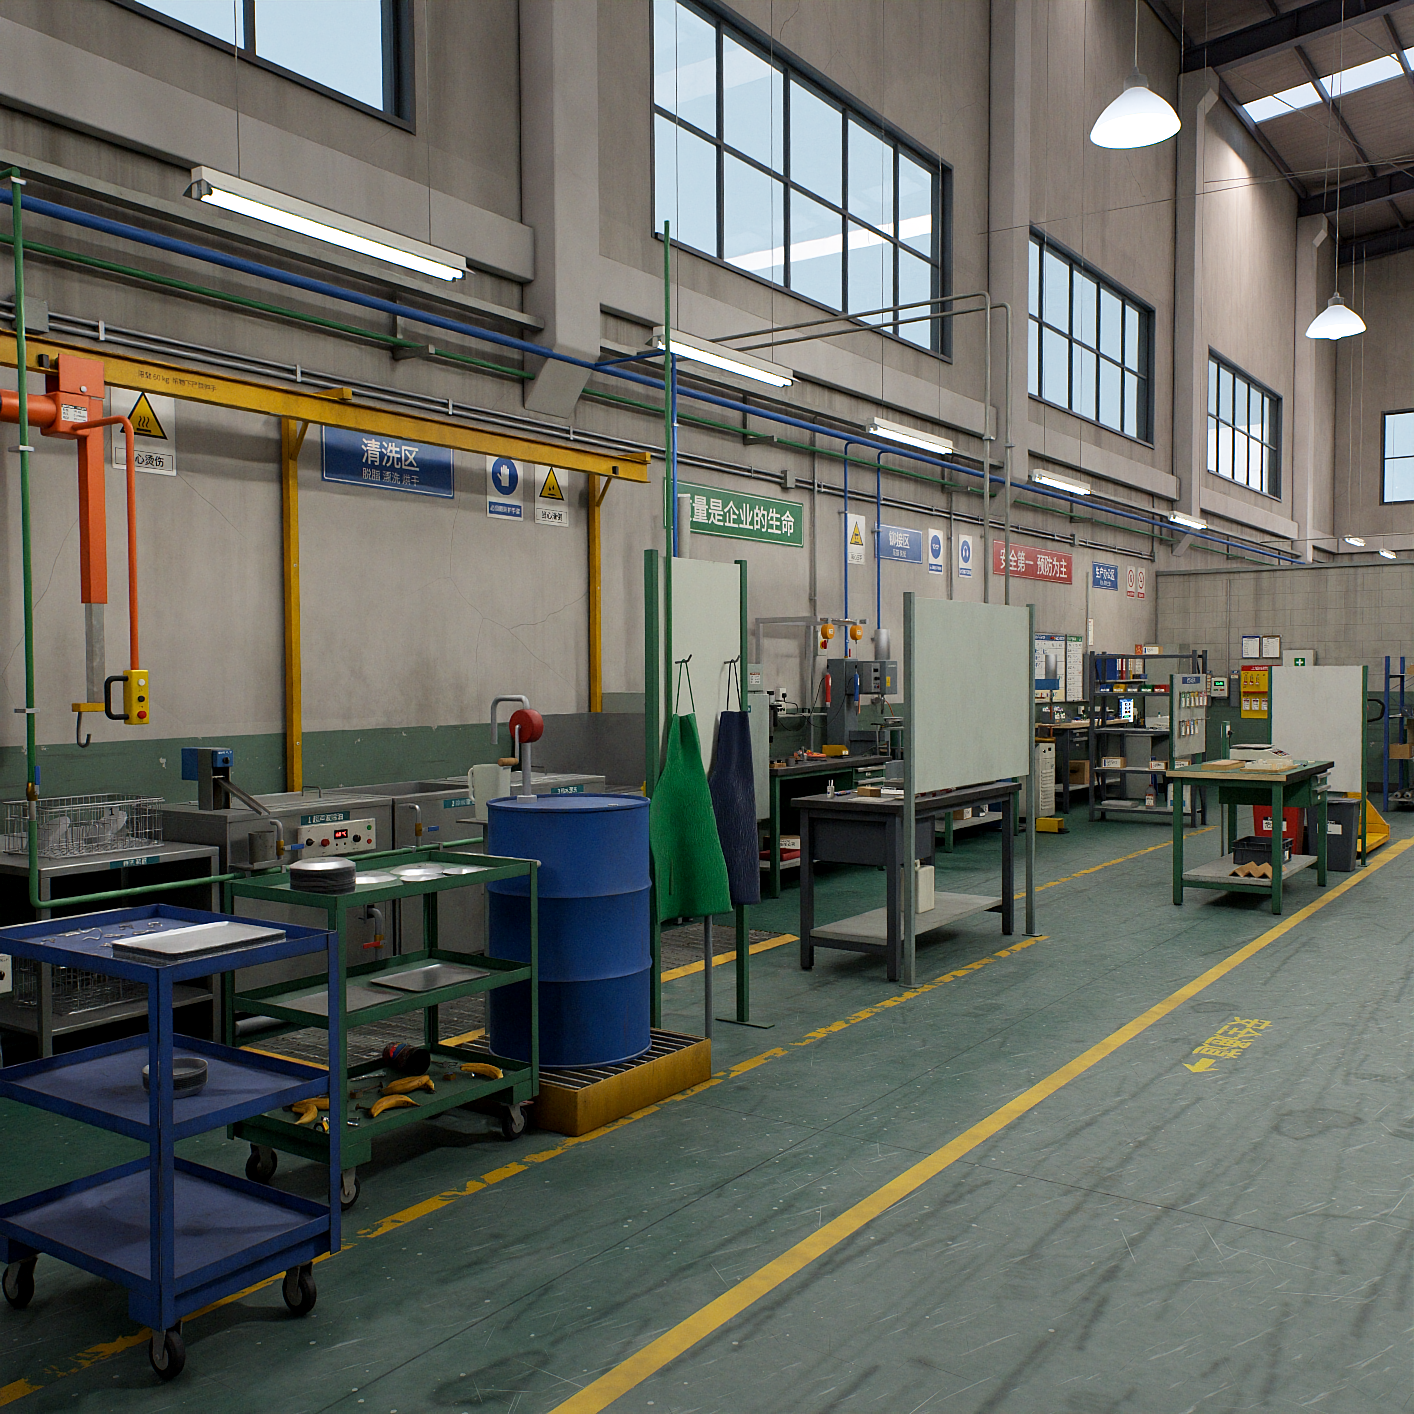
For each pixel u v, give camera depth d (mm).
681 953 7082
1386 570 16223
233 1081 3243
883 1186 3934
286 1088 3069
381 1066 4442
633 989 4695
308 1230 3124
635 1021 4708
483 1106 4591
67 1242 3120
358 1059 5212
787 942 7438
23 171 5370
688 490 9230
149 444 5956
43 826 5225
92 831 5150
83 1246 3097
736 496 9709
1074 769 14688
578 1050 4583
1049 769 13264
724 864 5321
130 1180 3491
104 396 5307
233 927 3243
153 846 5355
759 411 9533
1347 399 26755
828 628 9666
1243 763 8839
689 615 5389
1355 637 16431
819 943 6735
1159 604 17742
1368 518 26594
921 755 6491
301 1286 3165
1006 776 7337
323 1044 5398
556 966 4571
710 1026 5470
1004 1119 4515
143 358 5457
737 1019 5752
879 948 6543
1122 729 13215
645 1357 2970
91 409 5281
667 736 5266
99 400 5307
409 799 6237
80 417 5212
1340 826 9974
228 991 3952
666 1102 4703
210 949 2983
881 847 6575
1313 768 8780
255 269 6130
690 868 5274
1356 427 26676
